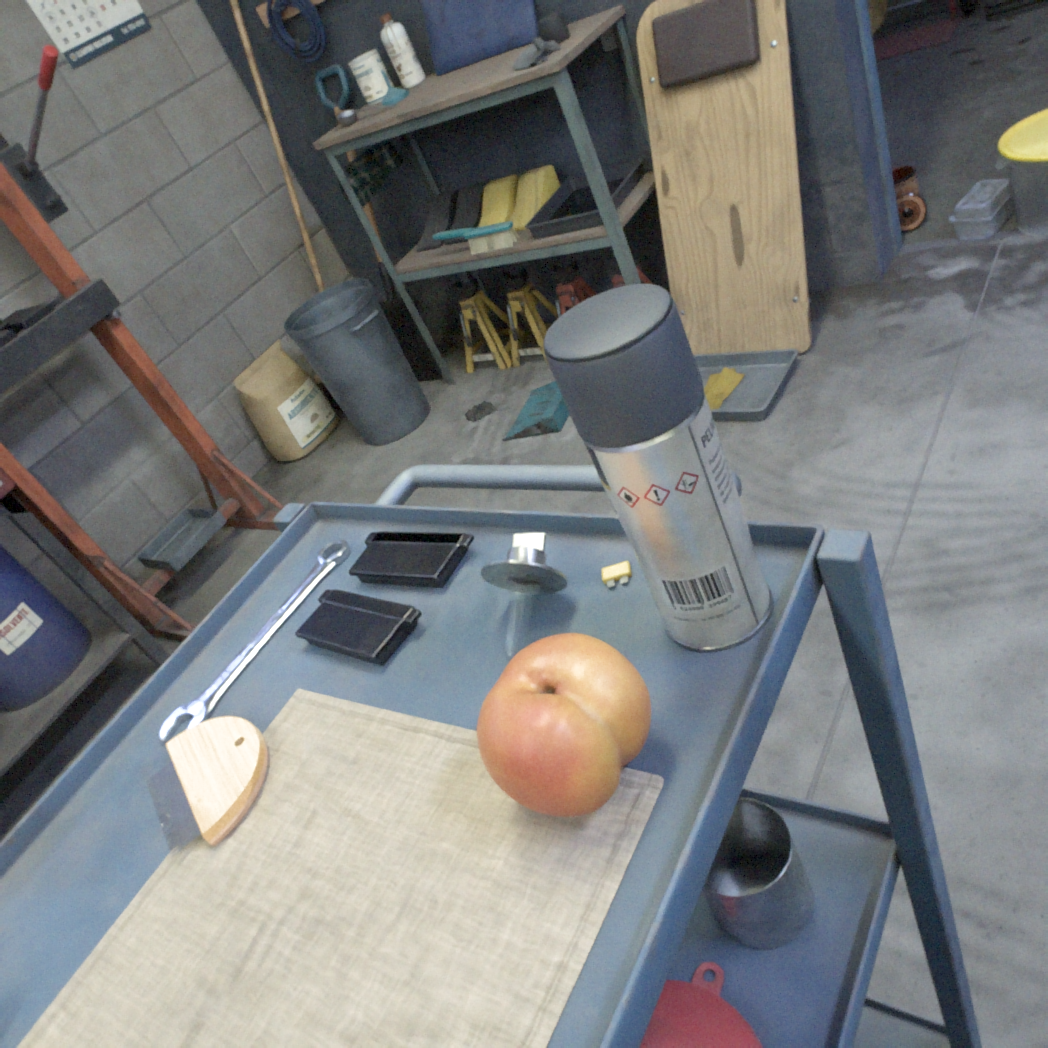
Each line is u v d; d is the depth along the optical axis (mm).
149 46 2694
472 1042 380
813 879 711
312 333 2590
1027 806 1228
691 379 399
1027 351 1944
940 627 1502
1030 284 2123
